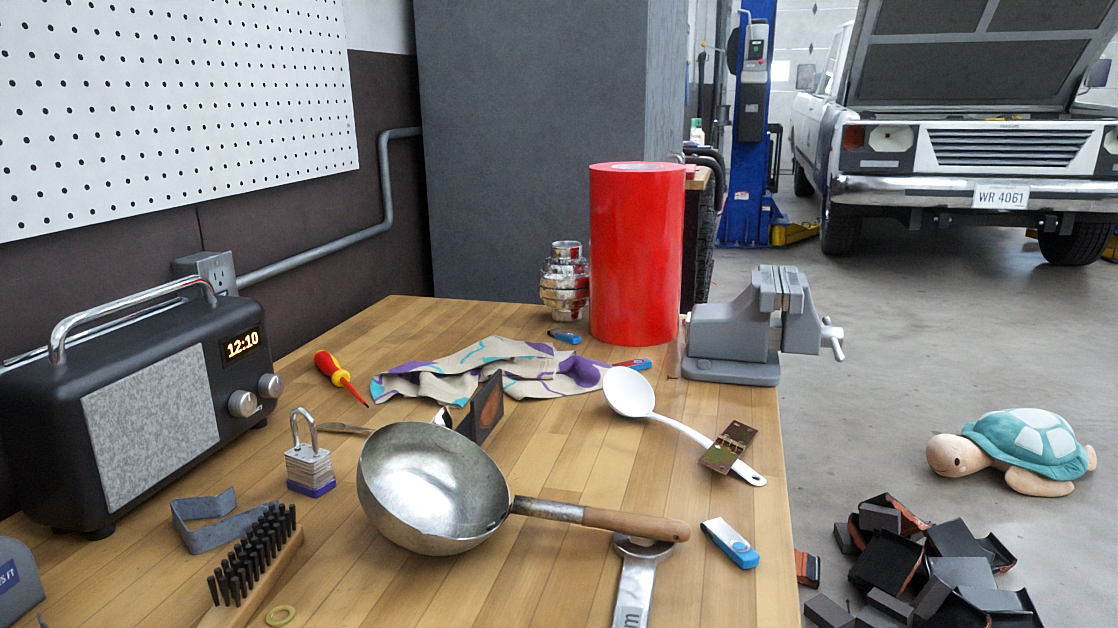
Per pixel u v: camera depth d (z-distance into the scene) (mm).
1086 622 1689
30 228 649
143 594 528
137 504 615
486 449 736
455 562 560
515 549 576
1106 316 3914
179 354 641
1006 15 4687
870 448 2511
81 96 690
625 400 828
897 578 1708
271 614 503
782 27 10326
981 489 2249
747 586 530
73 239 710
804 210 7376
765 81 5159
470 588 531
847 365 3261
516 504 572
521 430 777
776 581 535
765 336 906
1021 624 1556
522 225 1407
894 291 4431
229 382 711
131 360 597
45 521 580
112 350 598
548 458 717
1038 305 4121
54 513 571
